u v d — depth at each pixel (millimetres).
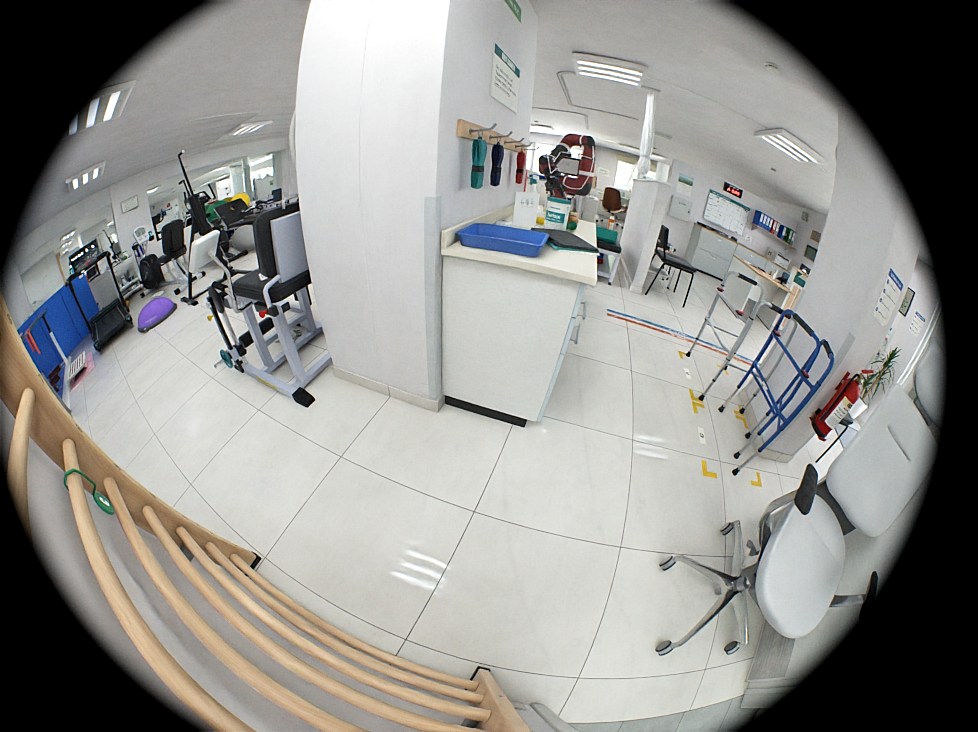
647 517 979
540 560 872
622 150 6130
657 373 1734
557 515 1020
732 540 795
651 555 836
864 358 483
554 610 706
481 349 1146
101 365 1393
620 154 6357
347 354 1402
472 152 774
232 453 1091
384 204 826
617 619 640
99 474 213
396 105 574
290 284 1125
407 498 1059
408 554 876
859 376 489
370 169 750
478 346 1142
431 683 336
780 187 2198
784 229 2724
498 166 957
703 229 3594
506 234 1032
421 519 993
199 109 1103
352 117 624
